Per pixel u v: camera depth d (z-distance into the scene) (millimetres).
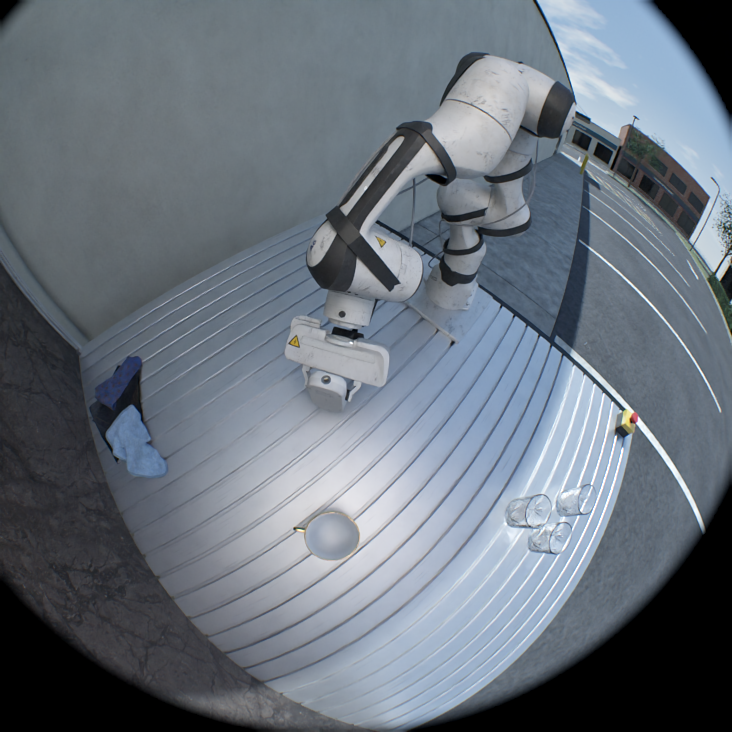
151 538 323
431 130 247
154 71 565
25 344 330
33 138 358
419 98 1545
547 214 3390
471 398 598
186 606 222
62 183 560
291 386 619
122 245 915
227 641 174
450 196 556
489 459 487
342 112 1269
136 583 193
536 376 629
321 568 340
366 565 345
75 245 734
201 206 1106
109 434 462
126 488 389
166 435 502
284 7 647
